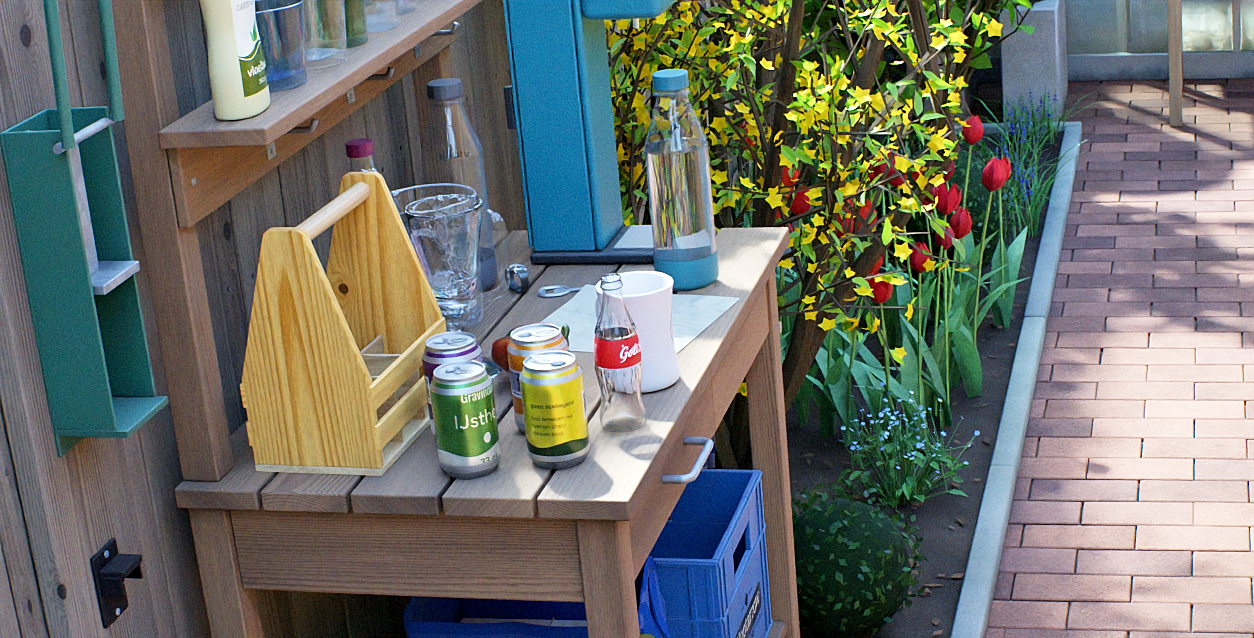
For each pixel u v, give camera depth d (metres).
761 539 3.062
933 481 4.200
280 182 2.681
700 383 2.504
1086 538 3.955
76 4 2.178
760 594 3.066
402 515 2.297
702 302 2.753
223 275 2.519
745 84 3.445
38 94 2.047
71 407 2.061
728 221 3.974
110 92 2.035
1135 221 5.739
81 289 2.012
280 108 2.229
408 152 3.109
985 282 4.862
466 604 2.867
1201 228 5.636
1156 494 4.105
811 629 3.591
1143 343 4.874
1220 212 5.751
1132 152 6.382
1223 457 4.239
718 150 3.974
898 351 3.275
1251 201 5.823
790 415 4.609
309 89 2.303
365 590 2.342
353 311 2.490
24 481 2.057
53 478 2.076
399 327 2.480
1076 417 4.507
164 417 2.373
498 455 2.289
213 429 2.316
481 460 2.269
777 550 3.143
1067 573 3.831
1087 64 7.237
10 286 1.999
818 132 3.286
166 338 2.284
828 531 3.531
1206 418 4.436
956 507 4.090
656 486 2.403
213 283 2.493
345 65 2.405
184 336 2.277
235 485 2.319
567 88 2.873
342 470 2.320
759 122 3.463
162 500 2.367
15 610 2.069
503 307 2.810
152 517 2.341
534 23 2.852
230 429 2.536
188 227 2.232
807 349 3.722
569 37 2.847
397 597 3.064
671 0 2.861
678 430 2.400
